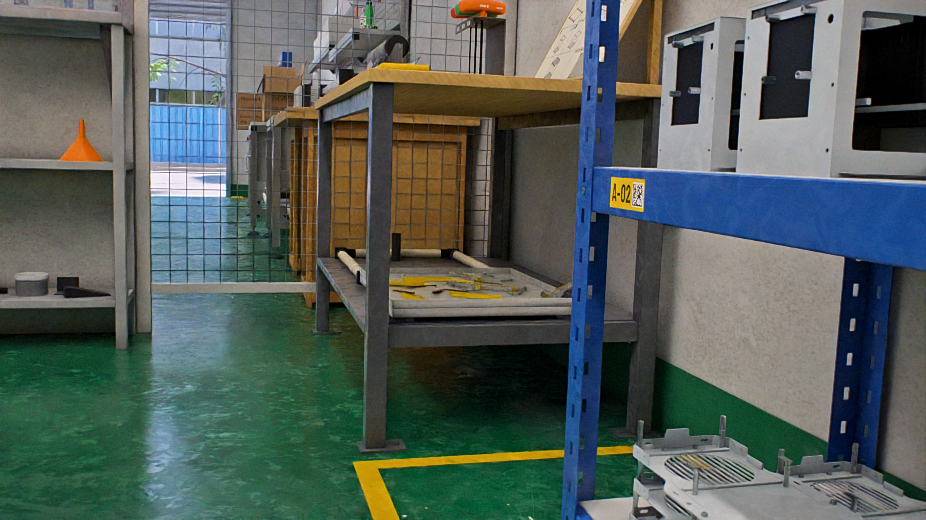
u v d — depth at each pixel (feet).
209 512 4.387
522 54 8.990
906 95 2.511
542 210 8.387
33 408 5.997
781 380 4.668
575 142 7.562
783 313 4.653
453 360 7.845
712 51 2.891
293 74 20.678
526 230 8.856
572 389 3.585
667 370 5.895
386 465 5.136
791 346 4.584
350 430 5.767
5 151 8.089
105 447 5.276
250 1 32.625
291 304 10.427
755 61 2.624
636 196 3.022
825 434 4.312
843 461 3.729
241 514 4.377
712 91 2.888
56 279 8.344
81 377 6.842
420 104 7.205
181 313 9.628
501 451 5.454
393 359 7.807
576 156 7.539
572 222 7.628
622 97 5.659
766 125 2.567
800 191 2.134
